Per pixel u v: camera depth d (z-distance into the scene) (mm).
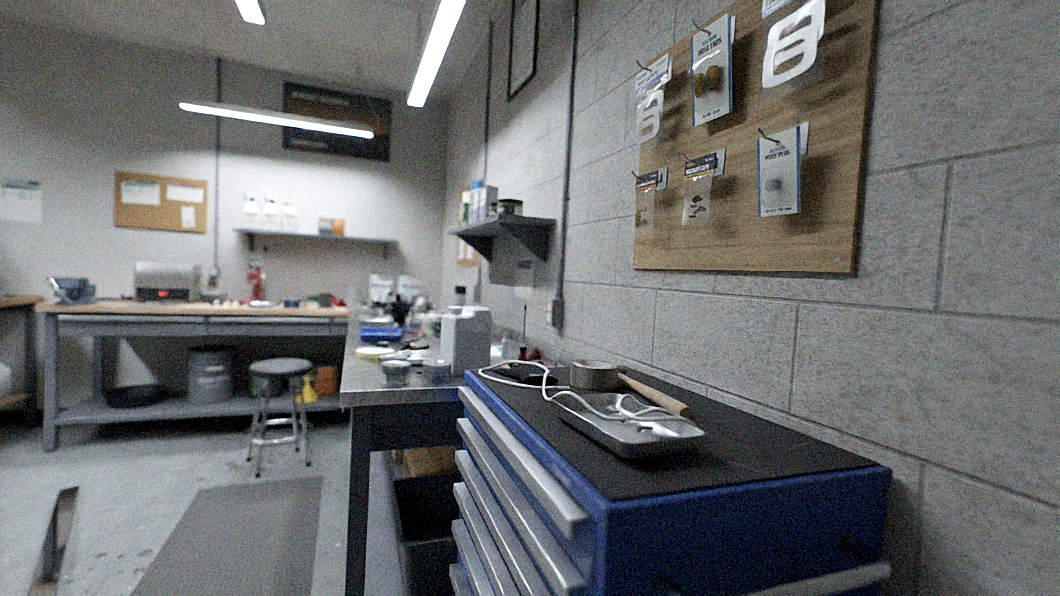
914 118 657
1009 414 554
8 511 2194
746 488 563
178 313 3026
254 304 3162
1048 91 534
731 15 971
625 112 1365
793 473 606
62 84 3239
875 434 690
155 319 2956
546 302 1876
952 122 616
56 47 3218
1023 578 540
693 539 541
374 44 3170
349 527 1215
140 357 3481
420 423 1273
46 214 3250
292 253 3789
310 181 3803
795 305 819
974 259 589
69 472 2594
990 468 569
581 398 780
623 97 1379
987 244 578
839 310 746
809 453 682
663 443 605
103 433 3161
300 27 3000
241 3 2625
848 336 731
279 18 2905
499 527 782
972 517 583
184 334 3035
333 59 3440
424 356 1511
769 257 860
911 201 656
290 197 3760
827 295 765
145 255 3454
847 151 731
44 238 3253
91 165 3317
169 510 2254
